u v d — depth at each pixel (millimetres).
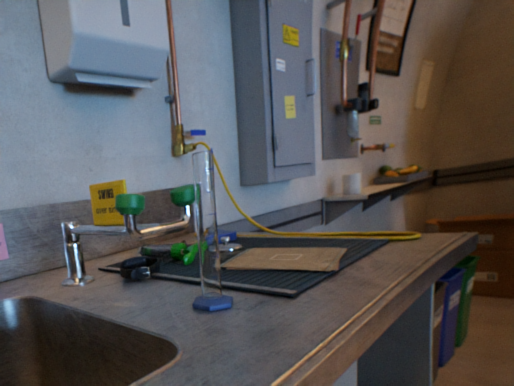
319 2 1652
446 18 2674
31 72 829
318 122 1741
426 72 2678
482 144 2888
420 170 2234
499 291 2673
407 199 2773
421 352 780
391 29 2185
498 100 2832
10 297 648
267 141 1263
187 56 1143
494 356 1972
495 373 1835
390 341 818
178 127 1090
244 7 1217
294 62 1327
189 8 1134
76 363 560
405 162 2664
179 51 1119
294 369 298
